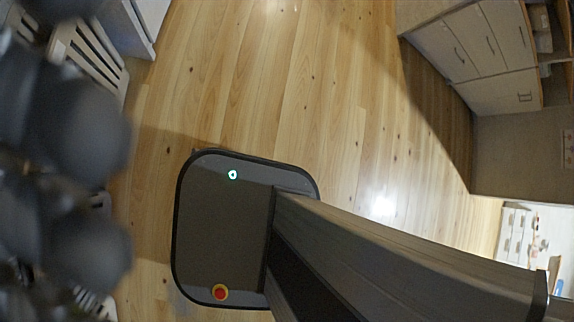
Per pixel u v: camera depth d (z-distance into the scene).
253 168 0.557
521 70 0.673
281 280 0.437
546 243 1.309
